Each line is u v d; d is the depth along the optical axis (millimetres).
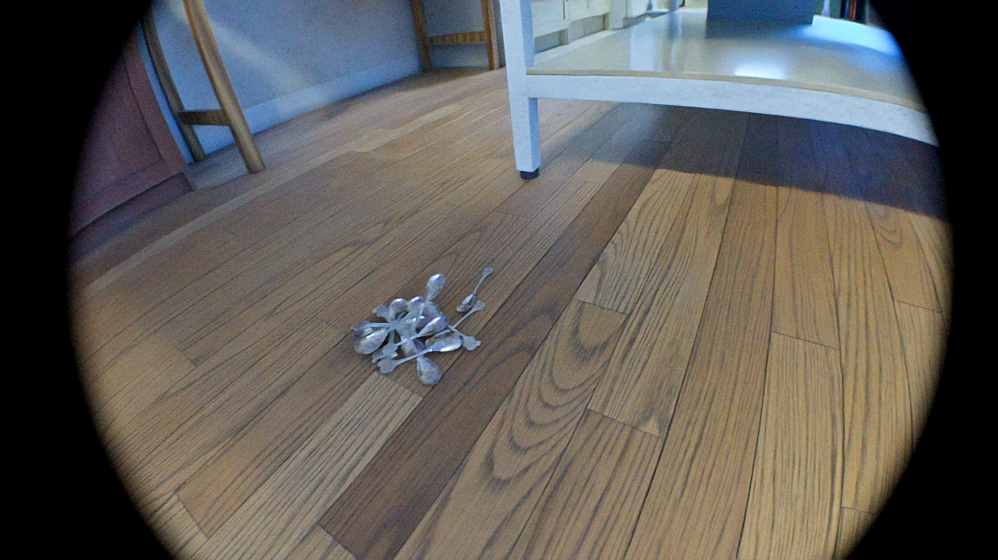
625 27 3428
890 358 391
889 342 409
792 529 279
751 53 715
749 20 1297
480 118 1329
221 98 1013
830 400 367
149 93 918
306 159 1191
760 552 271
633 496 325
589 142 1029
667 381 417
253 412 435
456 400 427
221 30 1375
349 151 1198
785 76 543
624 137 1035
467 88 1769
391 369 465
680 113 1166
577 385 426
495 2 1995
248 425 420
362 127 1418
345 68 1918
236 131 1071
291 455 387
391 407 427
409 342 497
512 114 804
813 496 296
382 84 2135
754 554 271
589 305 526
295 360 499
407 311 545
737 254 581
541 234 685
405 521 327
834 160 818
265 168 1179
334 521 330
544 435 383
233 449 395
